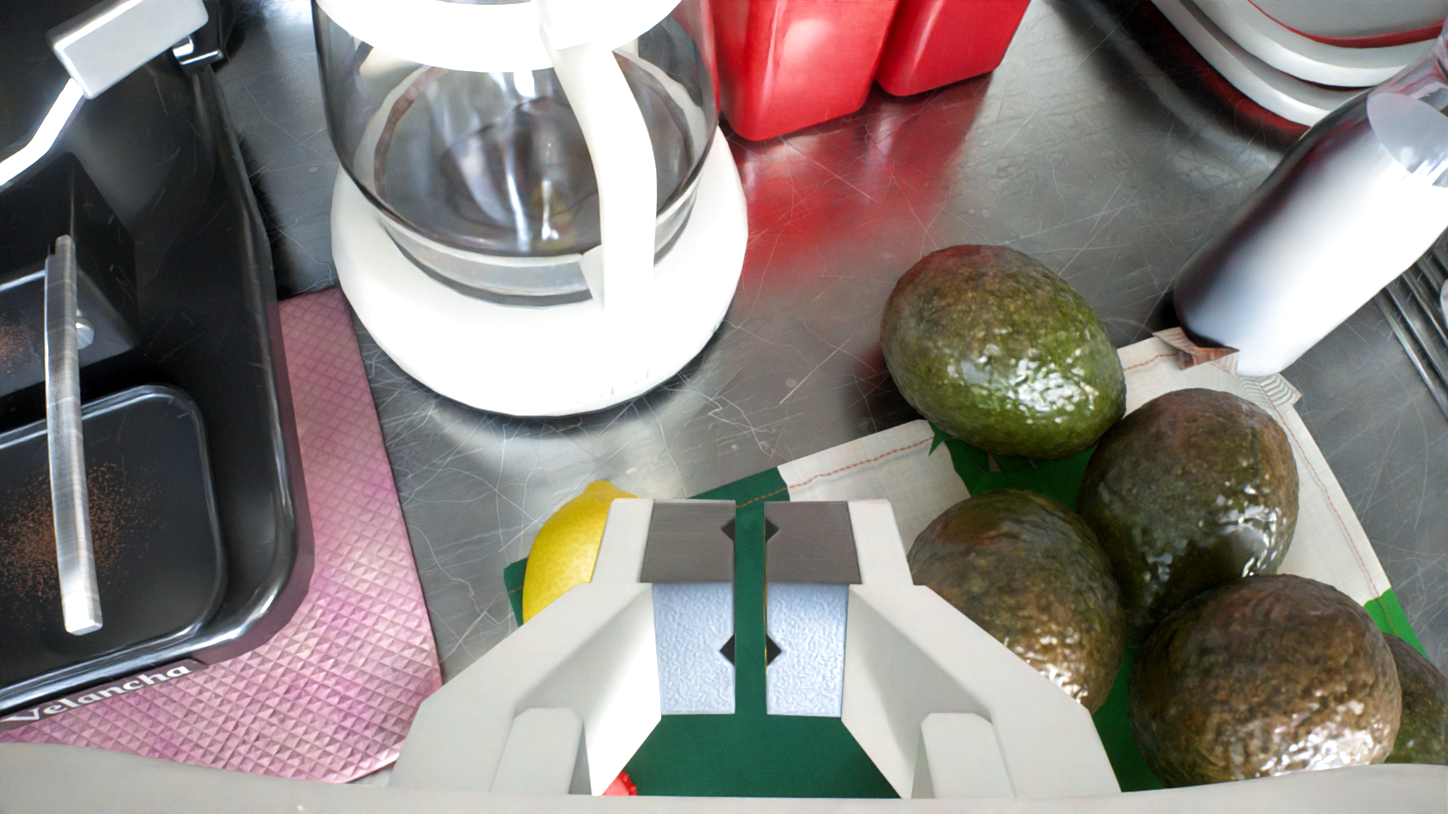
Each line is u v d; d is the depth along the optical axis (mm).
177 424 267
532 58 198
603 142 182
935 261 305
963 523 265
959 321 289
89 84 170
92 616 175
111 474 257
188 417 268
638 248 206
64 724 258
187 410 269
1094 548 259
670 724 283
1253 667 208
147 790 52
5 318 217
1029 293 287
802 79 365
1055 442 294
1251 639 212
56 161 225
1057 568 243
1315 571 328
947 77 411
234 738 264
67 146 227
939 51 390
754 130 383
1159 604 268
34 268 210
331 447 310
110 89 235
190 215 297
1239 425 266
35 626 233
